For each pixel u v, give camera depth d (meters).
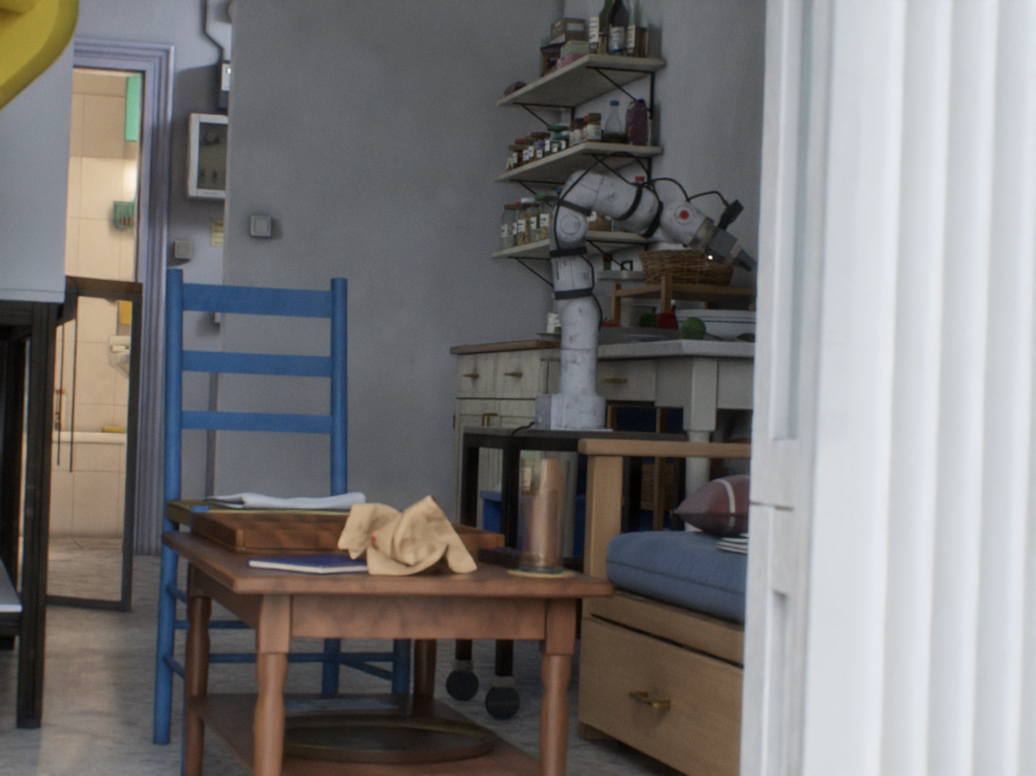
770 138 2.277
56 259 4.139
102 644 5.600
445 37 7.745
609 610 4.120
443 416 7.742
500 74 7.798
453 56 7.753
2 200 4.113
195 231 8.927
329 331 7.635
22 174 4.123
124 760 3.821
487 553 3.111
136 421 6.516
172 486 4.005
